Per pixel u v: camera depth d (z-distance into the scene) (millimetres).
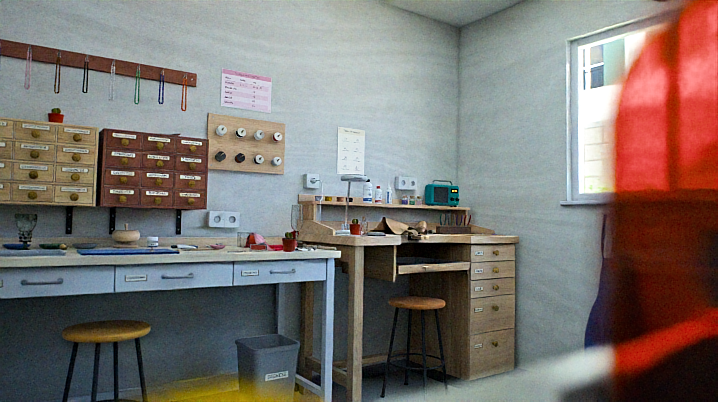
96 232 2380
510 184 3398
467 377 2986
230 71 2784
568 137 3080
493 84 3555
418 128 3581
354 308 2515
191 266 2061
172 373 2561
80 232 2341
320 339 3068
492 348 3094
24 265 1707
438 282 3218
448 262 3131
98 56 2390
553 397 325
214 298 2699
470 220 3675
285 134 2973
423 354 2777
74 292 1815
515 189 3363
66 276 1802
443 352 3153
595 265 2884
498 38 3535
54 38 2301
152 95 2546
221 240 2713
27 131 2068
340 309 3158
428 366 3256
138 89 2458
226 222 2706
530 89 3300
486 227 3551
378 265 2783
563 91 3101
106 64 2409
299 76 3039
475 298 3019
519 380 352
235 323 2762
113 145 2257
